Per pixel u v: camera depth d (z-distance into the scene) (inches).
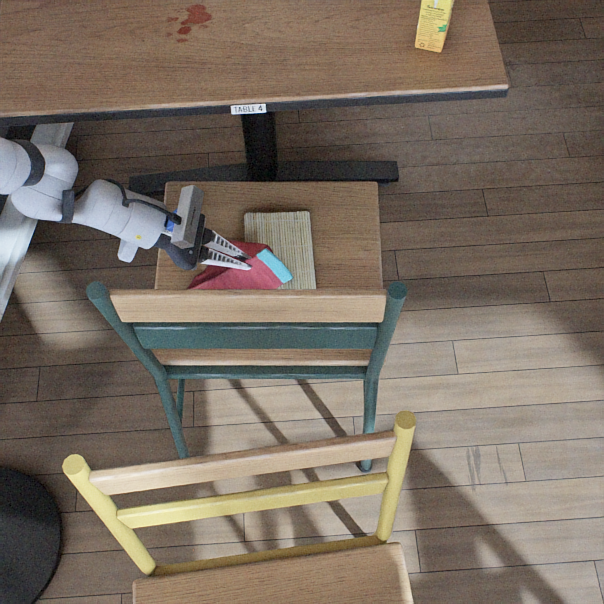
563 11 85.33
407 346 66.64
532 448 62.33
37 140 69.96
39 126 70.71
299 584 40.69
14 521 59.25
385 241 71.62
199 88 41.92
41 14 44.68
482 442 62.60
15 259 64.80
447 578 57.76
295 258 49.62
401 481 34.38
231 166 72.32
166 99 41.58
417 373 65.46
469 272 70.00
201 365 47.25
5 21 44.44
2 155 35.60
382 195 74.04
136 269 70.48
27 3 45.11
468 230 72.10
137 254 71.23
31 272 70.44
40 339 67.28
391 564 41.11
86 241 71.94
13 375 65.73
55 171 39.12
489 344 66.65
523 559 58.34
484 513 59.96
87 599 57.31
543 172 75.13
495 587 57.43
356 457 31.55
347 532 59.39
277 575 40.91
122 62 42.87
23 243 65.60
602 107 78.87
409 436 29.80
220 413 63.97
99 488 30.36
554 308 68.21
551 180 74.67
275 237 50.34
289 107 42.16
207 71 42.49
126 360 66.28
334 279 49.25
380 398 64.45
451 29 43.80
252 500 33.60
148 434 63.19
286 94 41.66
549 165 75.51
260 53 43.08
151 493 60.93
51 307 68.74
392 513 38.04
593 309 68.13
